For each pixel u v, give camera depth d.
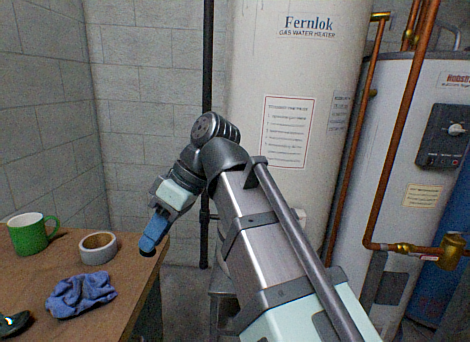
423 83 0.922
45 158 1.154
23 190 1.046
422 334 1.457
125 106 1.520
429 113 0.940
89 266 0.660
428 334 1.492
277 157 0.936
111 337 0.486
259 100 0.898
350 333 0.172
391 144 0.845
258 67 0.868
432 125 0.923
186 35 1.377
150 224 0.410
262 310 0.198
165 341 1.357
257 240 0.248
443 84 0.899
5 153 0.954
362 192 1.155
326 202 1.080
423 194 1.036
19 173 1.021
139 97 1.499
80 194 1.432
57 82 1.198
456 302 1.062
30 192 1.082
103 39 1.398
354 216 1.205
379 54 1.022
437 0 0.696
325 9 0.771
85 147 1.450
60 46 1.202
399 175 1.040
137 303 0.571
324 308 0.209
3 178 0.953
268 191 0.253
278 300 0.202
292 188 0.975
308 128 0.896
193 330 1.426
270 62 0.843
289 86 0.849
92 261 0.658
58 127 1.224
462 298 1.039
